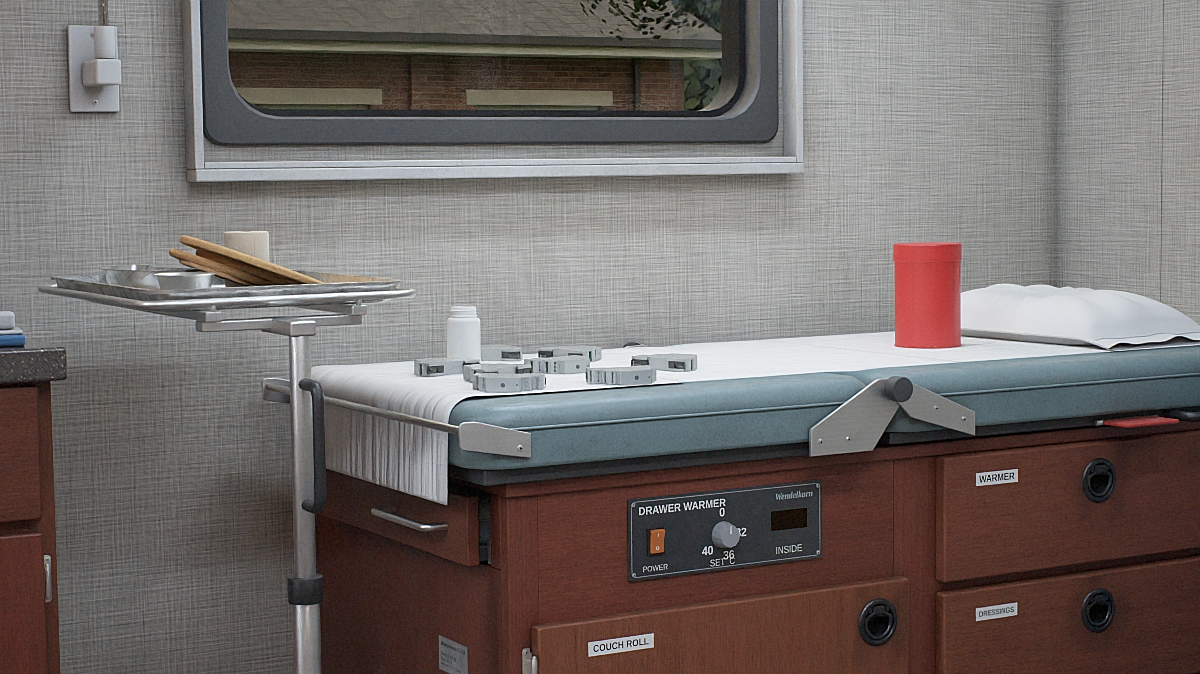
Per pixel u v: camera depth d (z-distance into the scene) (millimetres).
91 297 2503
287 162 3036
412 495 2721
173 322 3010
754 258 3502
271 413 3094
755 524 2731
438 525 2625
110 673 2998
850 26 3569
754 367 2894
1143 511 3052
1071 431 2992
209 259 2612
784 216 3527
